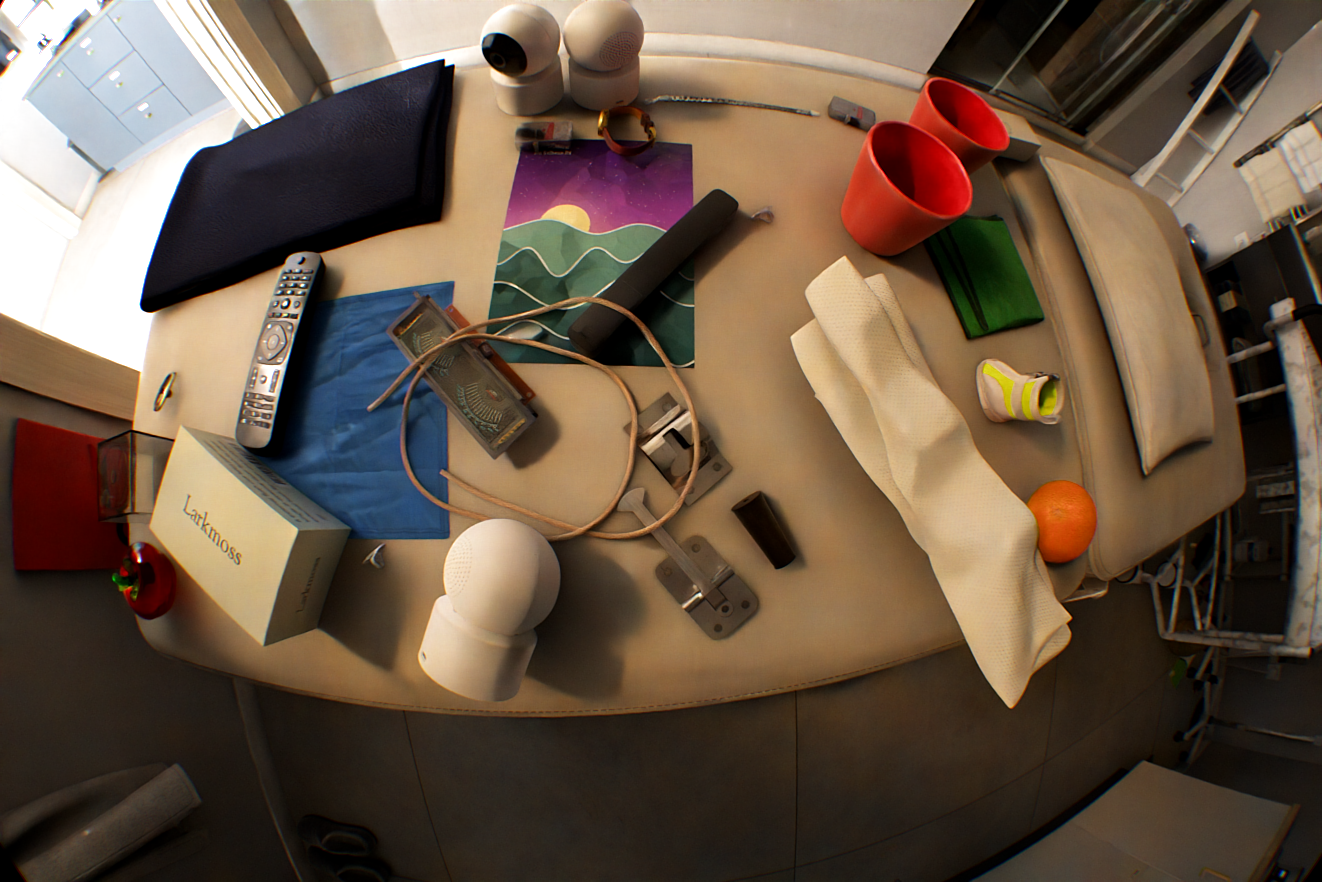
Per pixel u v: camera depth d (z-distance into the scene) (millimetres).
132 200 974
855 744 885
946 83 346
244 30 591
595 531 329
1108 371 412
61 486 320
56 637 247
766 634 328
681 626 323
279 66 806
